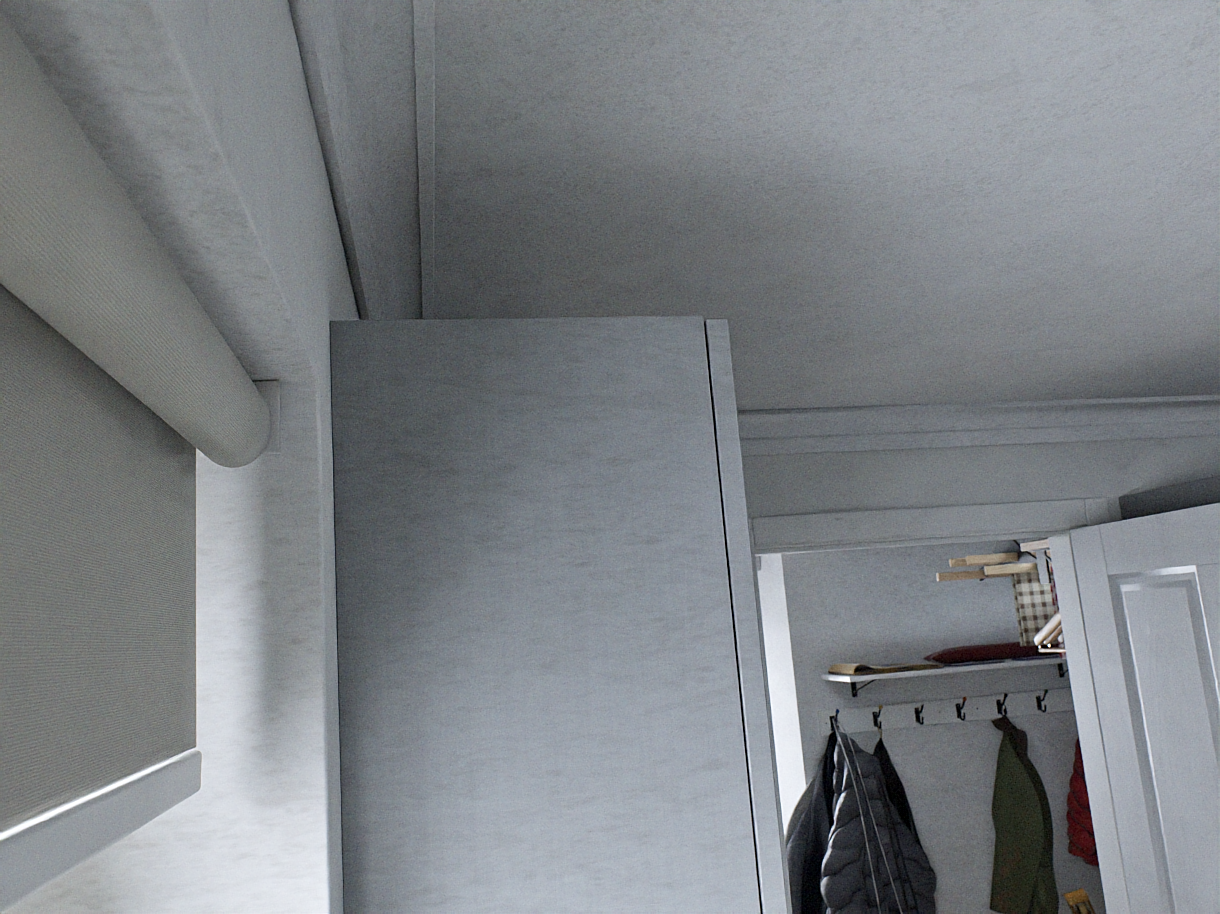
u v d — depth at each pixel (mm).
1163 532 2024
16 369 341
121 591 446
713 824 720
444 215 1057
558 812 702
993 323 1625
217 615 613
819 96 873
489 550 729
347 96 717
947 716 4196
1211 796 1930
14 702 328
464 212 1053
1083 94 905
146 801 459
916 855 3839
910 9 756
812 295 1413
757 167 1001
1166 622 2030
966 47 814
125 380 409
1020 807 4046
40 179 261
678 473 767
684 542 757
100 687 412
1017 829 4051
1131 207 1179
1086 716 2347
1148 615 2080
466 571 723
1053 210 1170
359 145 823
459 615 716
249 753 601
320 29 602
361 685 695
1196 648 1953
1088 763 2347
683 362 786
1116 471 2381
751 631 755
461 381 750
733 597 758
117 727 432
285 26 548
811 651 4162
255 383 635
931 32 789
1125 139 1001
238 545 624
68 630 379
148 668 483
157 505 511
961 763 4186
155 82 304
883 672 3920
